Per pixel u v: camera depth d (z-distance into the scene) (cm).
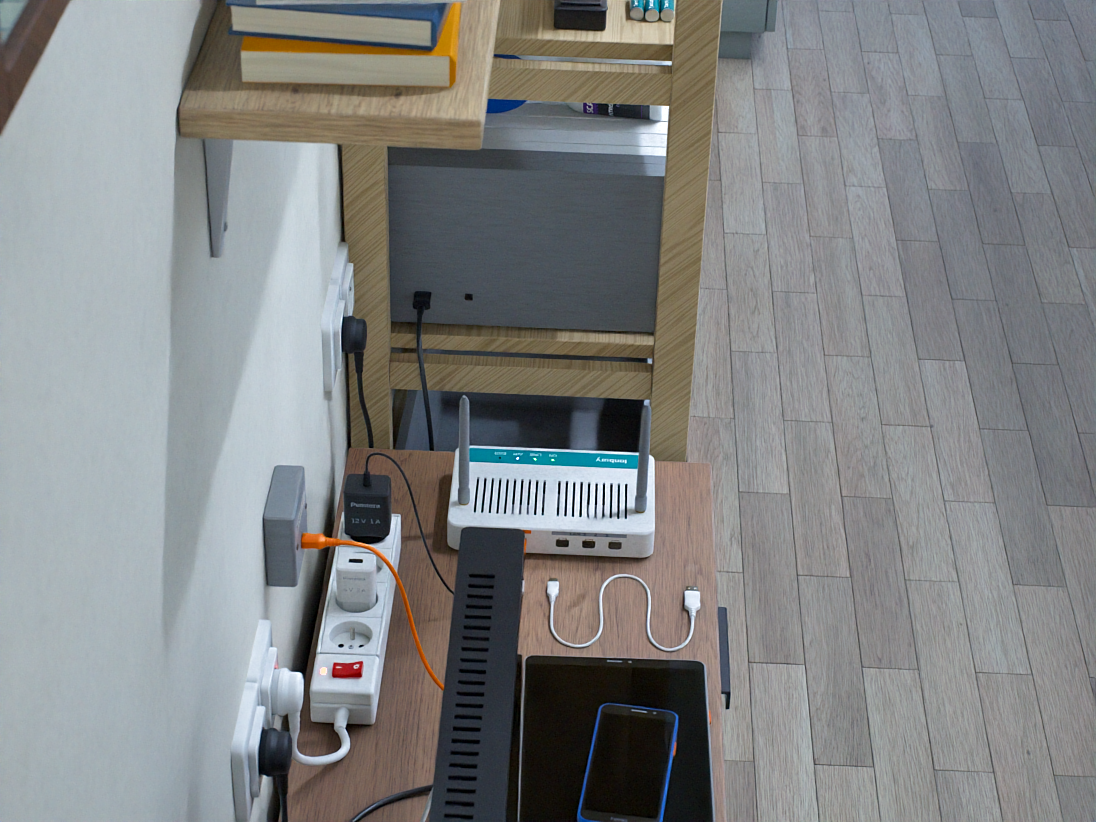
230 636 165.9
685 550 217.3
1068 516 297.4
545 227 232.6
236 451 165.0
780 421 313.9
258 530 178.2
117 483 122.7
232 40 142.8
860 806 251.5
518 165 229.5
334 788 189.1
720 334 332.2
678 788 189.0
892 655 273.1
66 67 106.7
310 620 216.5
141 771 133.2
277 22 137.9
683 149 220.9
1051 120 392.9
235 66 139.8
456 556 215.6
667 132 222.7
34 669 105.5
